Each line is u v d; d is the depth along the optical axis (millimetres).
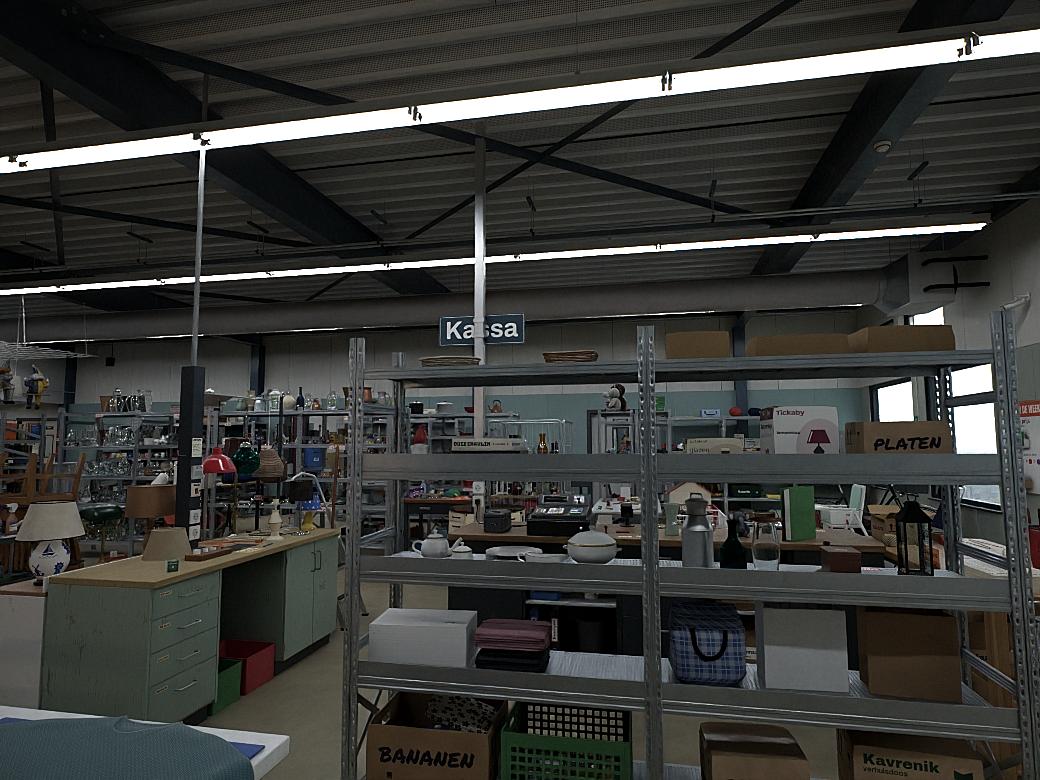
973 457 2058
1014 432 2033
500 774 2505
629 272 9233
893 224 5688
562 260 8571
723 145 5353
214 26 3763
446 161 5580
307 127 3857
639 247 6156
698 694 2173
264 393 8124
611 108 4701
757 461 2198
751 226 6832
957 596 2032
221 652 3960
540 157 5041
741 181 5911
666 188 5726
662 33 3787
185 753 1230
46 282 7679
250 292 10240
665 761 2864
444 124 4970
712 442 2423
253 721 3292
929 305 6997
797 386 10920
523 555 2514
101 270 8557
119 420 13735
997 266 6456
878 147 4251
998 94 4440
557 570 2312
